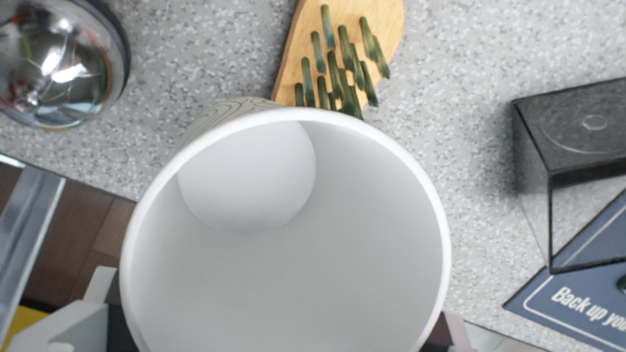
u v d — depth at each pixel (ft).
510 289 1.780
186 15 1.301
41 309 5.950
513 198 1.600
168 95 1.401
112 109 1.415
